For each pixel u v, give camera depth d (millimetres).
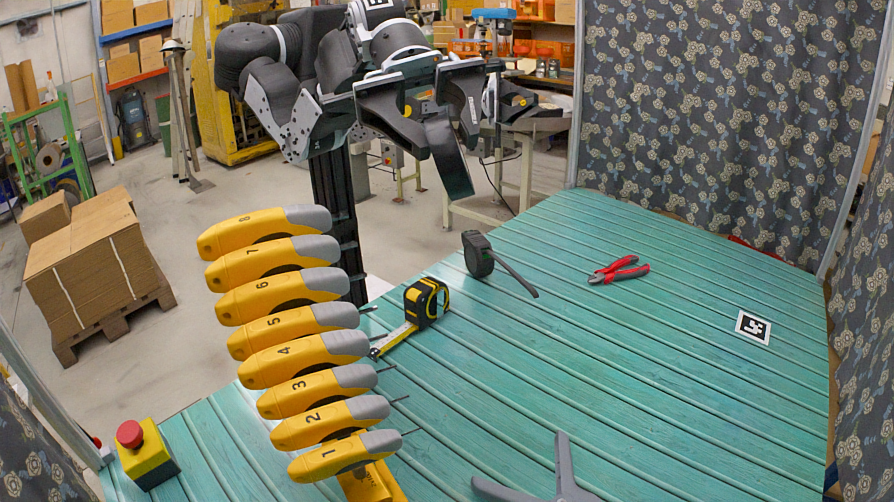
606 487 406
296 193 3179
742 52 689
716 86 779
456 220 2660
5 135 3786
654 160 977
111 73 4645
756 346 569
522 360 602
